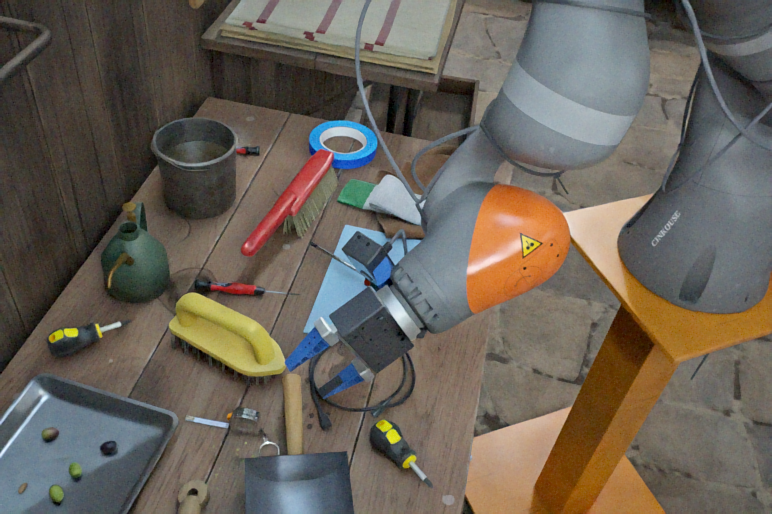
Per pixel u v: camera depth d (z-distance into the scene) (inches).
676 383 81.52
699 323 43.40
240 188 46.88
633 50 27.04
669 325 43.06
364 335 32.53
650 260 44.60
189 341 36.22
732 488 72.78
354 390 36.59
